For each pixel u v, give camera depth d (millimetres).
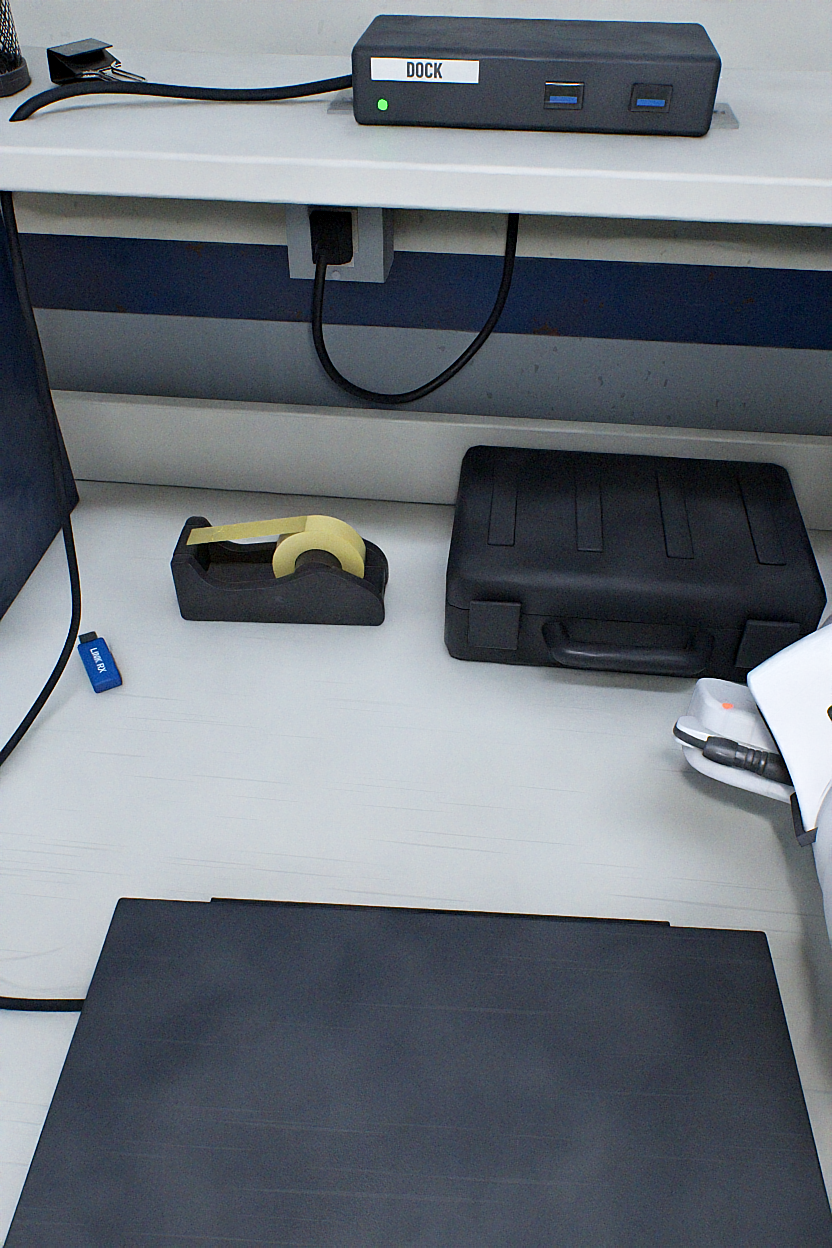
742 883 547
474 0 612
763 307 721
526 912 533
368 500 830
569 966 481
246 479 828
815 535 796
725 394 770
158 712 643
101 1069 442
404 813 582
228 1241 391
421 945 489
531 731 633
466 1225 396
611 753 619
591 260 712
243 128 465
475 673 673
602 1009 465
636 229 694
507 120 460
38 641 694
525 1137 421
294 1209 399
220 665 677
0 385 684
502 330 755
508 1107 430
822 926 527
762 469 714
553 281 725
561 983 474
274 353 788
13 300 692
